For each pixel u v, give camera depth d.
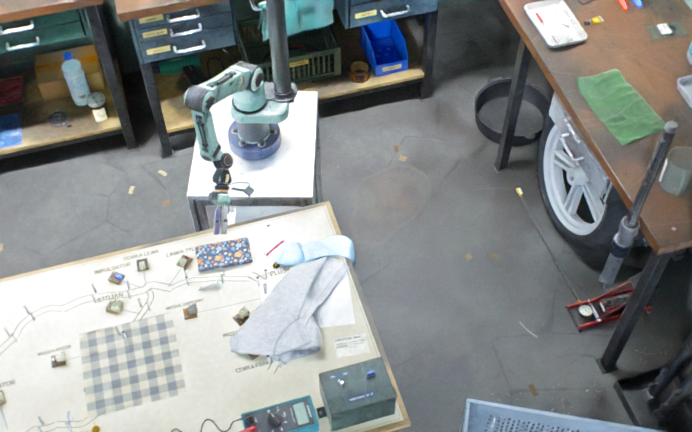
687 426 3.096
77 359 2.380
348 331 2.428
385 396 2.197
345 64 3.986
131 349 2.397
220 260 2.552
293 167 2.807
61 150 3.897
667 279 3.472
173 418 2.276
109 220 3.662
